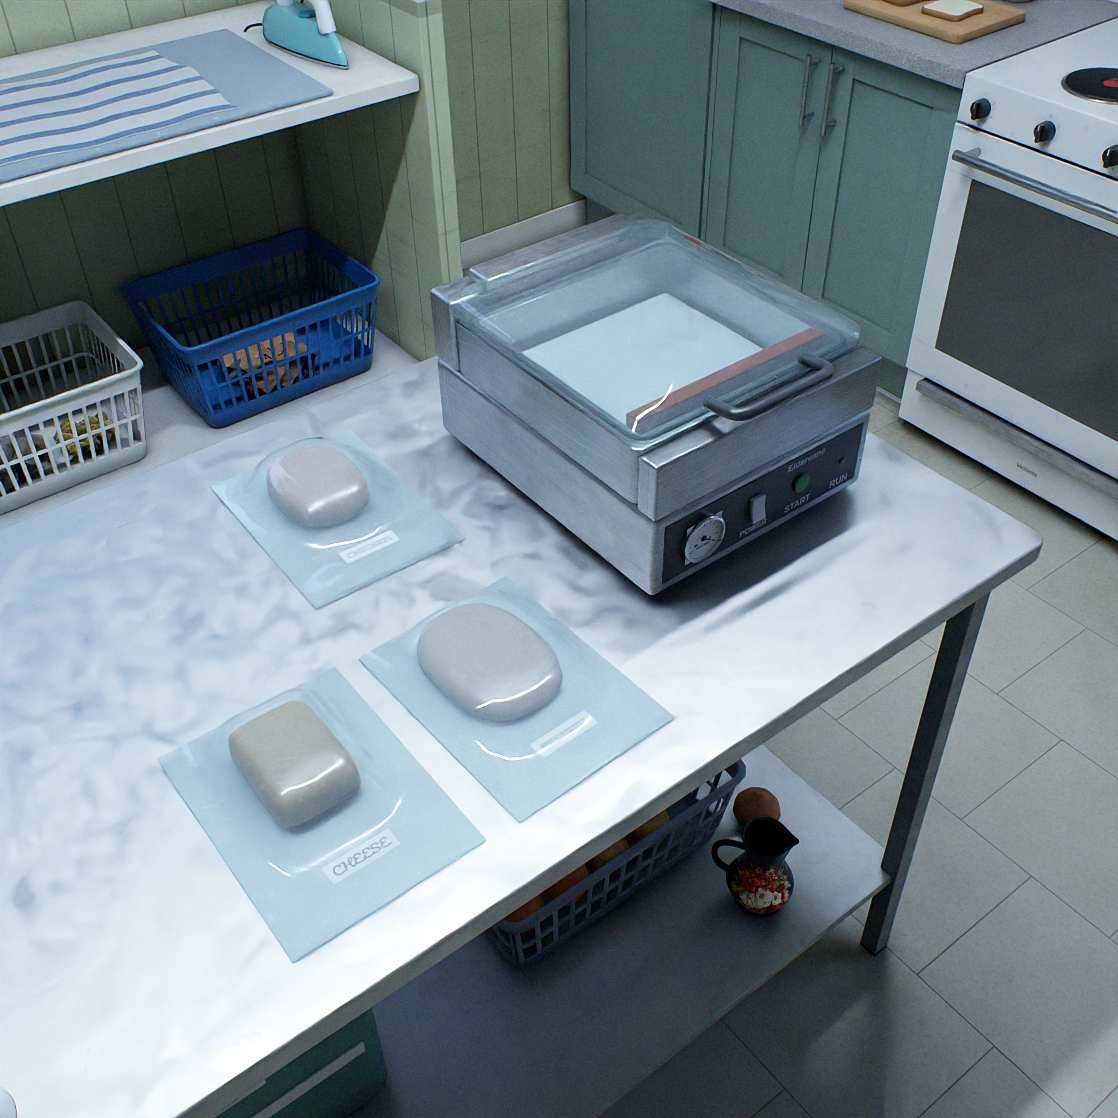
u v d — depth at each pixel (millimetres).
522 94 3633
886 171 2884
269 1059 970
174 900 1077
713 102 3238
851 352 1380
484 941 1801
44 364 3147
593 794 1158
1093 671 2494
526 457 1433
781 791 2001
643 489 1255
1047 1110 1824
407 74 2610
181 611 1357
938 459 3046
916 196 2844
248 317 3385
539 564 1408
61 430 2935
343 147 3039
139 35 2817
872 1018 1935
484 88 3539
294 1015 994
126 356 2782
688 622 1333
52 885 1090
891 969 1998
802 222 3159
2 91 2523
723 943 1793
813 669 1277
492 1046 1679
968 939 2038
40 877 1097
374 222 3075
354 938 1046
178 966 1028
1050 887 2112
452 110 3510
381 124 2834
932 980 1983
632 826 1152
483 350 1408
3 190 2208
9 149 2299
